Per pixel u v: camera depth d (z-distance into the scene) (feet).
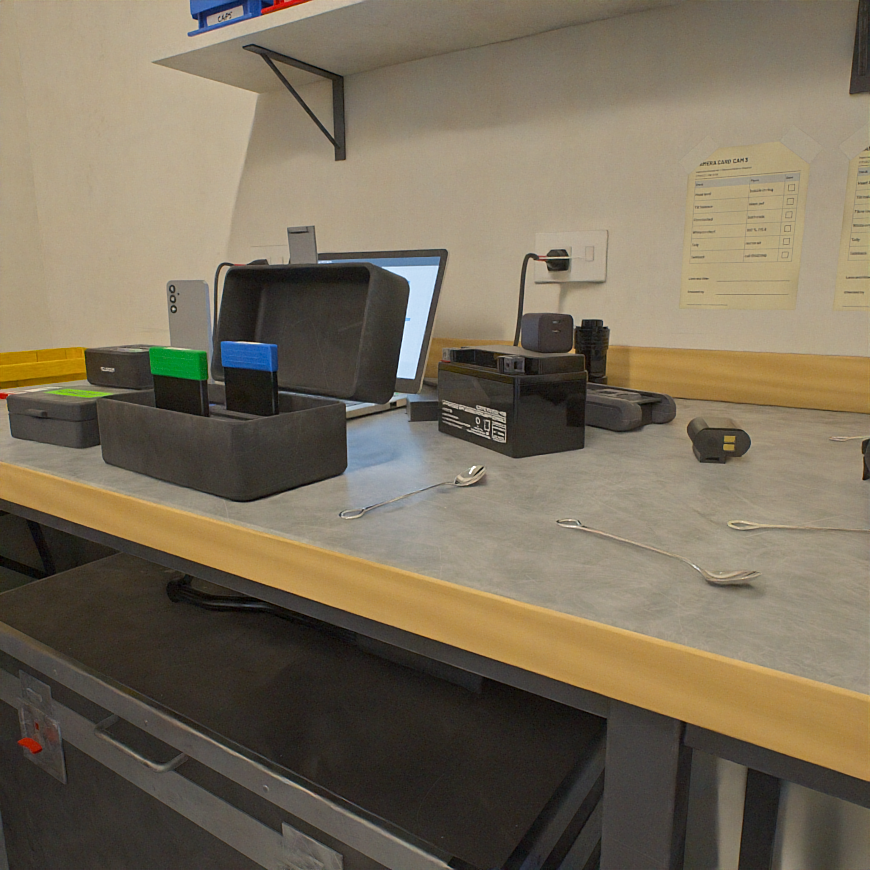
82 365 4.864
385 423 2.715
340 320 2.272
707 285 3.171
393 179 4.011
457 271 3.882
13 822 3.300
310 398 2.054
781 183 2.940
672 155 3.162
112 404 2.010
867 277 2.830
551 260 3.388
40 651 2.824
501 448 2.206
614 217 3.353
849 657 1.007
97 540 2.243
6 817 3.337
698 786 3.618
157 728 2.423
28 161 5.997
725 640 1.056
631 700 1.104
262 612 3.084
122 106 5.226
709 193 3.100
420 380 3.147
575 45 3.315
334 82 4.094
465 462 2.117
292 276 2.315
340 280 2.256
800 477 1.937
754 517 1.609
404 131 3.915
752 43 2.914
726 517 1.610
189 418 1.783
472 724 2.323
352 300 2.248
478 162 3.698
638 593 1.218
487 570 1.318
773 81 2.896
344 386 2.233
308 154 4.323
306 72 3.993
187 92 4.818
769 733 0.993
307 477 1.874
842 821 3.252
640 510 1.662
